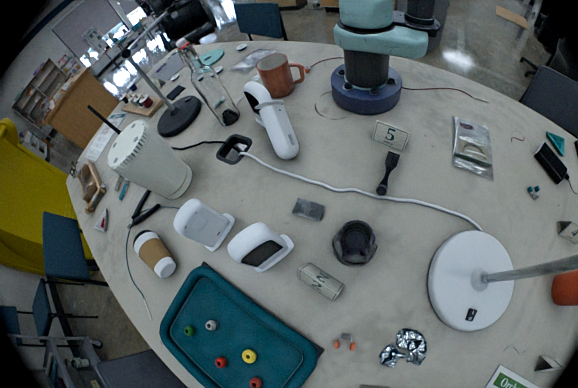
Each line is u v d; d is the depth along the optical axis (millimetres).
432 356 241
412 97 444
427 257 308
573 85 270
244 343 308
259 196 423
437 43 1499
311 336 301
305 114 486
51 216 599
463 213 318
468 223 309
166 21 1604
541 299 209
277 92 509
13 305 748
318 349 287
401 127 416
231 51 734
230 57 709
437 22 271
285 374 274
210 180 469
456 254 278
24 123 3199
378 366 257
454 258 276
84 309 1248
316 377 270
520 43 1425
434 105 422
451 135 383
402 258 319
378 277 316
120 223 494
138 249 369
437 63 1462
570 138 287
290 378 270
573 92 285
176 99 672
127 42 4936
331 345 288
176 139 566
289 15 2427
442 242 311
